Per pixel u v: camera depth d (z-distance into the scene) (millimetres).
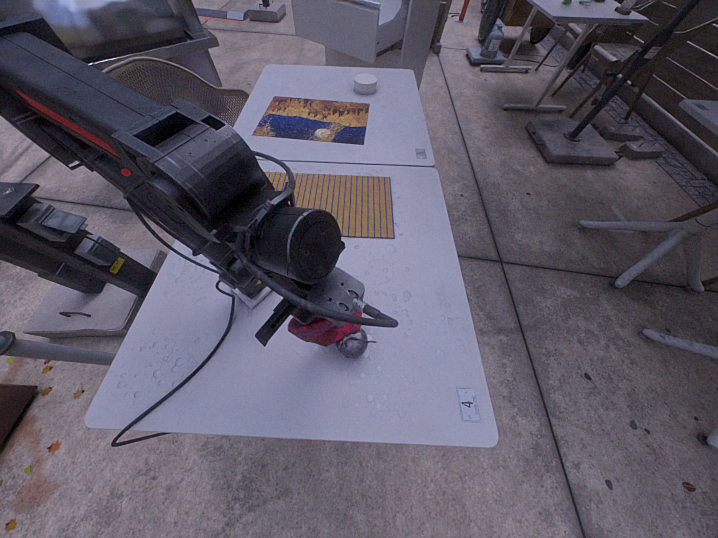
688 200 1745
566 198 1733
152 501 873
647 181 1847
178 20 1370
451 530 848
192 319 488
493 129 2183
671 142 2103
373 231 610
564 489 910
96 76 183
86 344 1152
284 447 962
